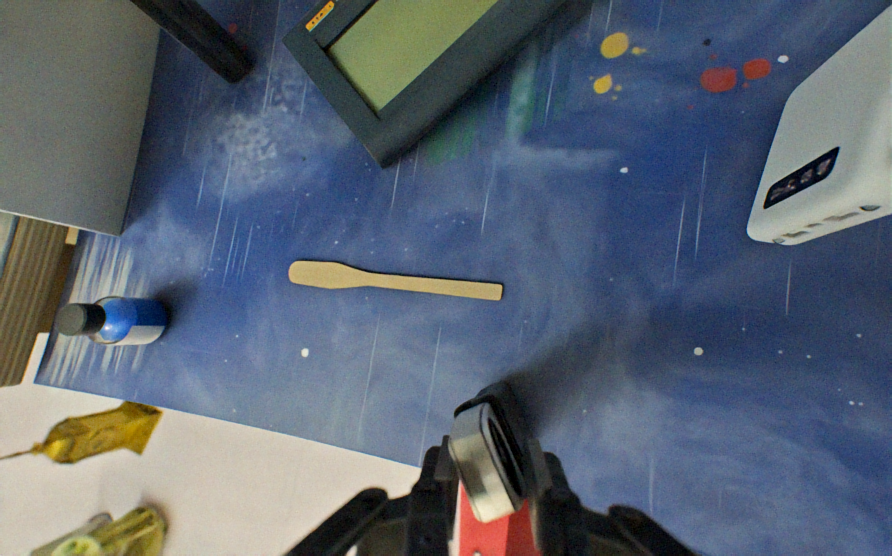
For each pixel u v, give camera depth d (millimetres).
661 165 268
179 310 348
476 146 301
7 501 1445
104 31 350
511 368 273
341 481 1178
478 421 160
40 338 1517
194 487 1292
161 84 384
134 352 353
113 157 362
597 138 280
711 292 251
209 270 346
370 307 305
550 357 268
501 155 295
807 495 230
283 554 111
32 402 1484
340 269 311
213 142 363
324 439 300
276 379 317
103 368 357
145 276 361
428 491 134
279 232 334
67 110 330
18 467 1456
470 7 270
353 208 320
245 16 371
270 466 1239
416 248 302
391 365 295
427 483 137
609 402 256
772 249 247
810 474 231
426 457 166
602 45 288
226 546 1239
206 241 351
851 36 254
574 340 266
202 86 373
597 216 273
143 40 378
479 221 293
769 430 236
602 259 268
